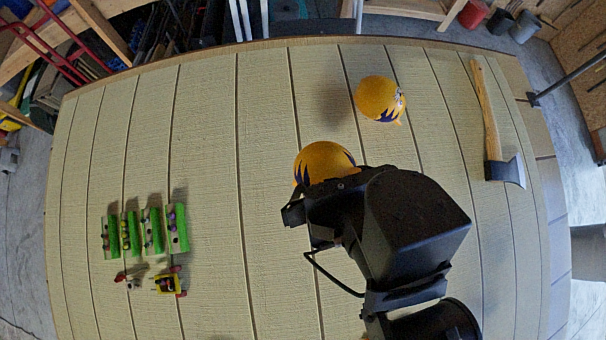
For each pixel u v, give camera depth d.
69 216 0.403
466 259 0.403
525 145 0.472
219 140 0.453
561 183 0.450
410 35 1.594
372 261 0.147
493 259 0.402
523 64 1.633
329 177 0.273
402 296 0.123
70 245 0.387
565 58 1.611
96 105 0.474
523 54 1.677
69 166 0.433
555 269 0.389
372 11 1.462
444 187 0.439
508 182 0.434
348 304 0.384
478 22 1.548
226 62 0.499
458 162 0.453
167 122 0.461
